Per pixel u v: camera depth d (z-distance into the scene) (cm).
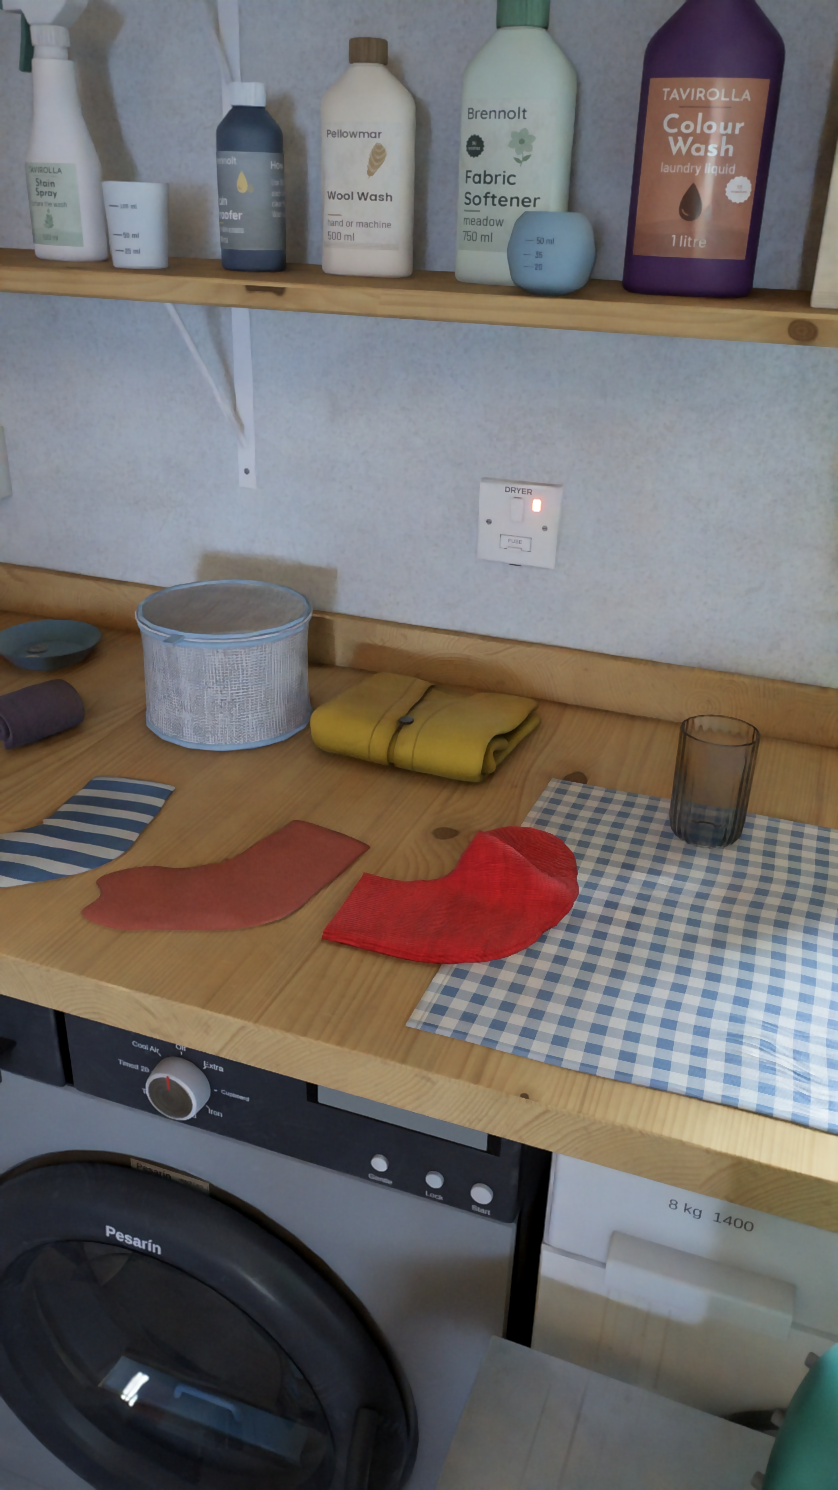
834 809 105.2
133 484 134.8
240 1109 87.8
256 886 90.3
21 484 140.3
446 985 80.2
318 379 121.6
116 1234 92.4
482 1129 73.0
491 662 125.9
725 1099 70.8
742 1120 69.5
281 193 102.9
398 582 128.1
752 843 99.1
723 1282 74.7
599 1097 70.9
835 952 85.1
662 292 92.6
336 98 96.8
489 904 88.0
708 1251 76.1
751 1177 67.1
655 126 88.2
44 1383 110.0
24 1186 97.8
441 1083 72.6
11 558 145.5
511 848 89.4
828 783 109.8
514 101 91.2
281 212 103.6
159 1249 91.2
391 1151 84.0
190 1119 90.4
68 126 105.6
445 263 112.2
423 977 81.2
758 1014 78.3
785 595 114.0
